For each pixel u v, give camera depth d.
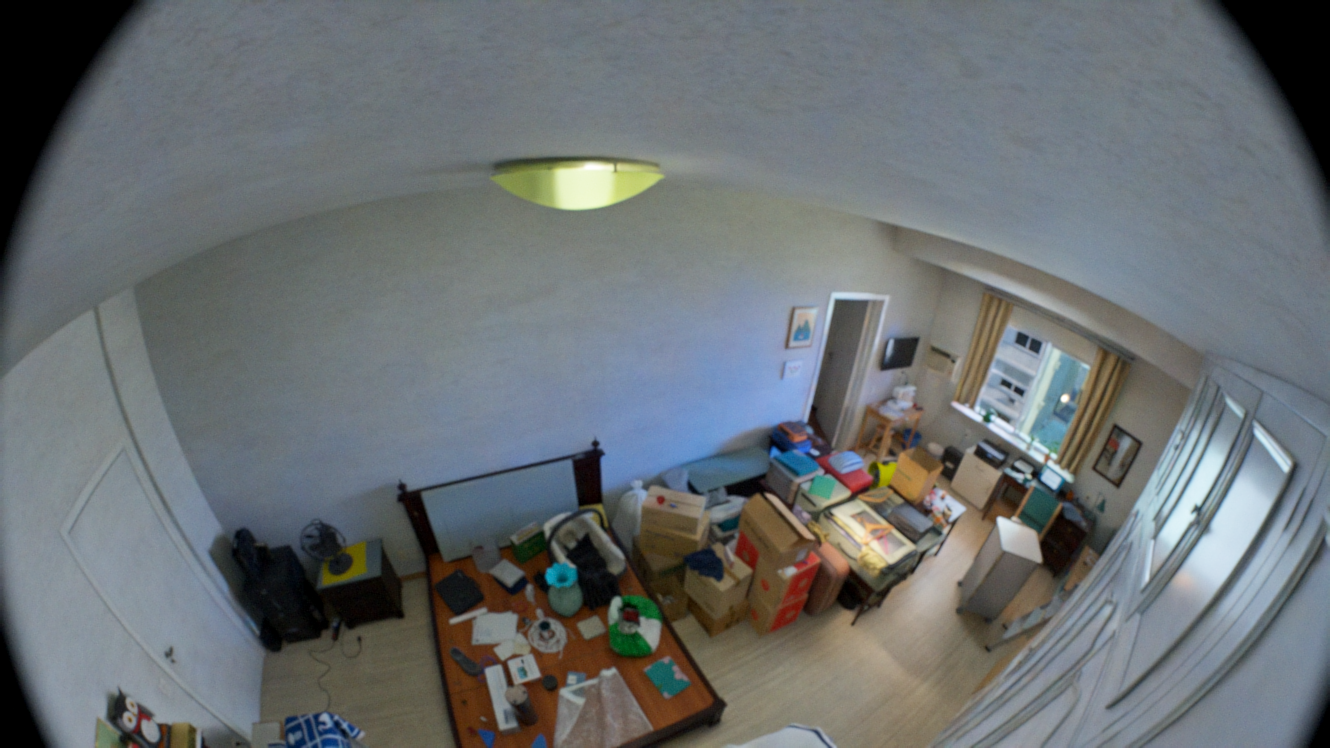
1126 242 0.259
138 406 1.111
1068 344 3.339
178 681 0.969
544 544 3.263
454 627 2.562
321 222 1.664
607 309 2.916
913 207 0.989
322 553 2.326
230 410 1.779
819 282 3.726
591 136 0.497
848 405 5.169
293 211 0.971
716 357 3.609
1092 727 0.415
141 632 0.807
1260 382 0.271
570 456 3.353
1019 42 0.067
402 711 2.185
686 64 0.190
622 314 2.992
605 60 0.184
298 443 2.180
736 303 3.415
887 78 0.154
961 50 0.094
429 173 0.829
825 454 4.286
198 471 1.742
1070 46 0.051
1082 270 0.865
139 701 0.559
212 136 0.102
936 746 1.878
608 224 2.588
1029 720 0.815
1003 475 4.325
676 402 3.651
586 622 2.751
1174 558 0.507
